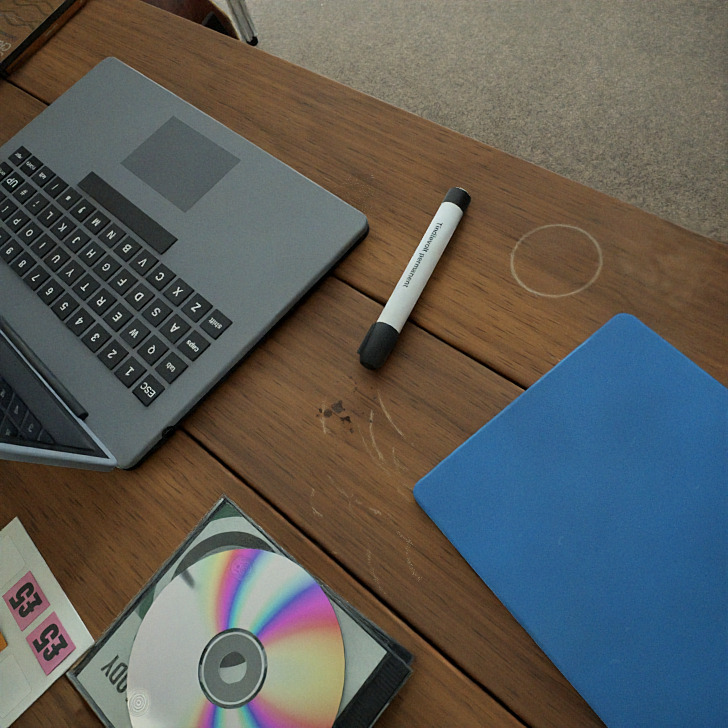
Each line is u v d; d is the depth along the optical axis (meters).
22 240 0.523
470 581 0.349
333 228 0.457
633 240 0.414
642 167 1.312
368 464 0.390
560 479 0.356
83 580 0.400
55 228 0.520
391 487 0.381
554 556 0.340
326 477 0.393
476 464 0.370
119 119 0.562
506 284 0.421
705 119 1.327
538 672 0.323
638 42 1.457
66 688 0.374
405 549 0.364
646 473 0.347
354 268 0.455
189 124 0.539
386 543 0.368
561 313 0.403
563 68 1.474
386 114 0.511
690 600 0.317
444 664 0.334
